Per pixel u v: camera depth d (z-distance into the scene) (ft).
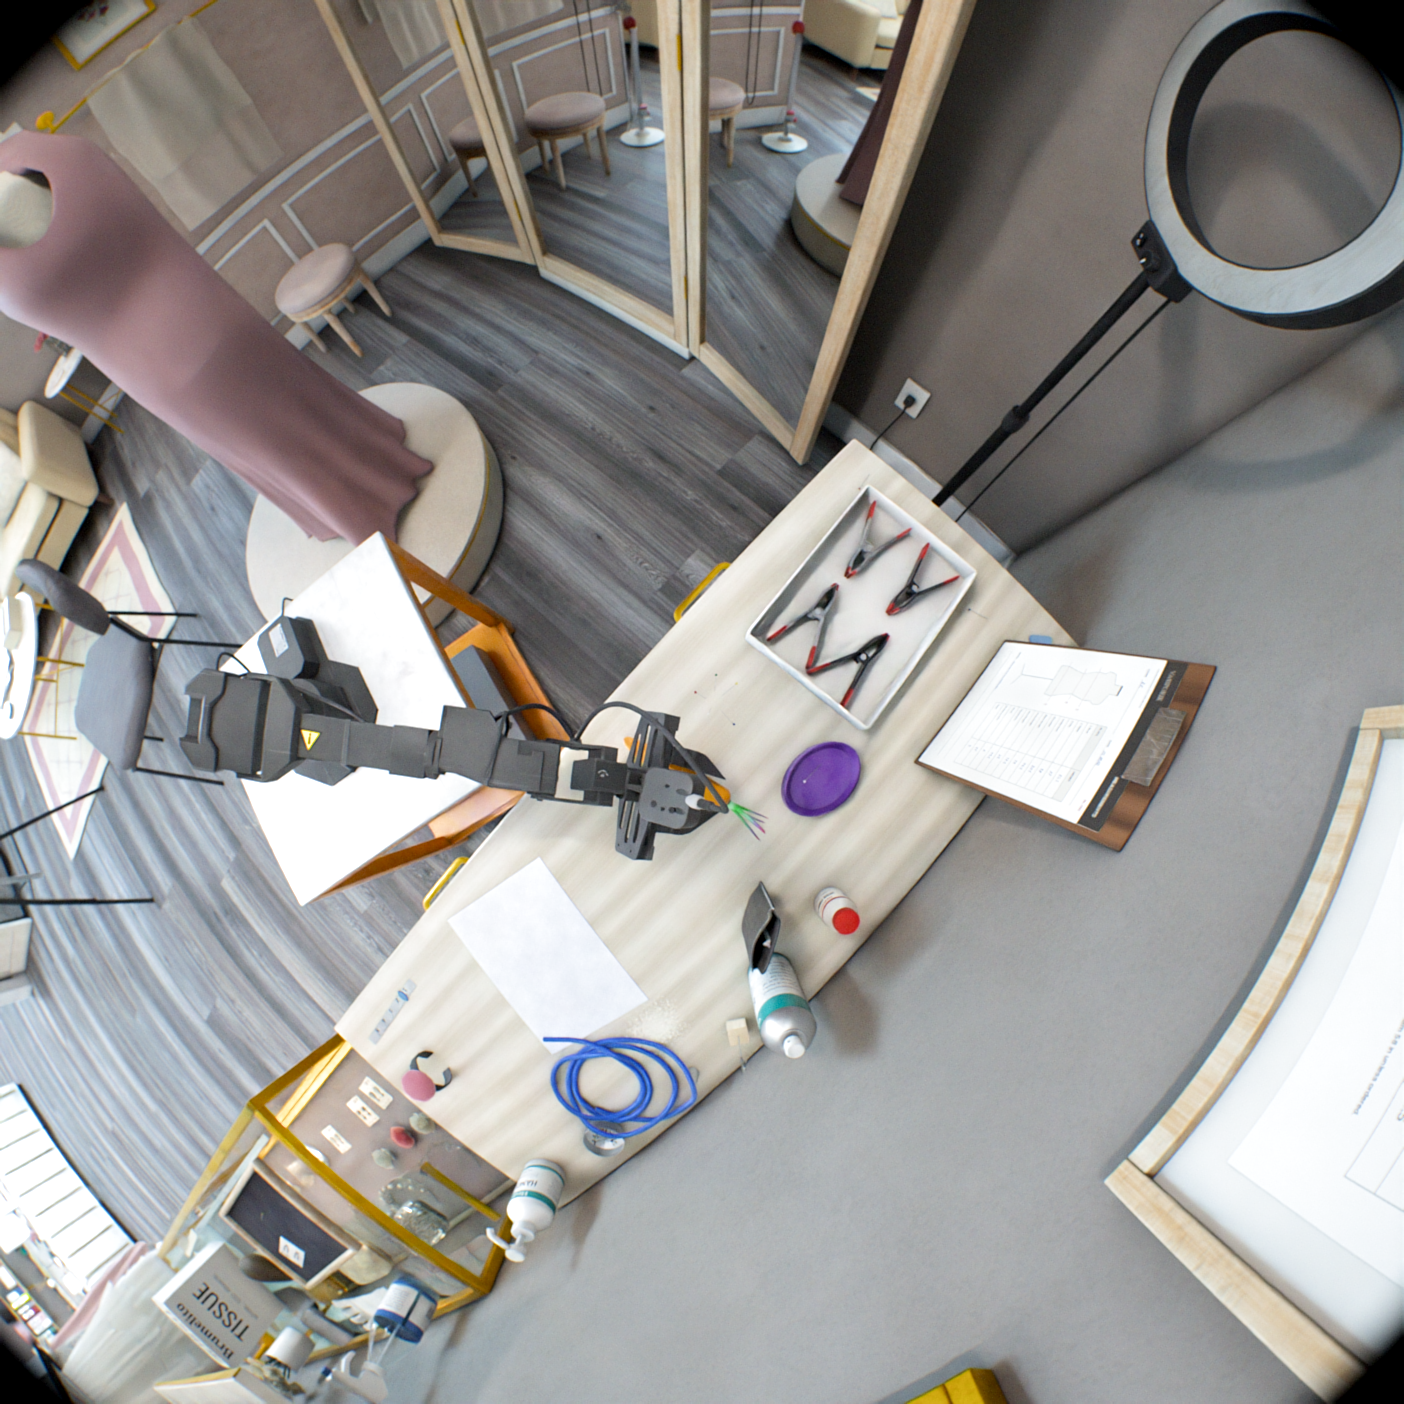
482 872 2.188
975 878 1.838
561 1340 1.080
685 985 2.157
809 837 2.200
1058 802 1.513
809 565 2.265
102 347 1.307
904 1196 0.933
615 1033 2.140
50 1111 4.345
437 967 2.157
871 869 2.190
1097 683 1.667
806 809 2.149
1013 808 1.949
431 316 5.327
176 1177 4.436
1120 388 2.439
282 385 2.524
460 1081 2.116
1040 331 2.561
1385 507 0.690
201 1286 1.103
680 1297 1.053
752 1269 1.016
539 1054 2.131
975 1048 1.188
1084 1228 0.529
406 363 5.275
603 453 5.169
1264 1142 0.356
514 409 5.212
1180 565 1.826
